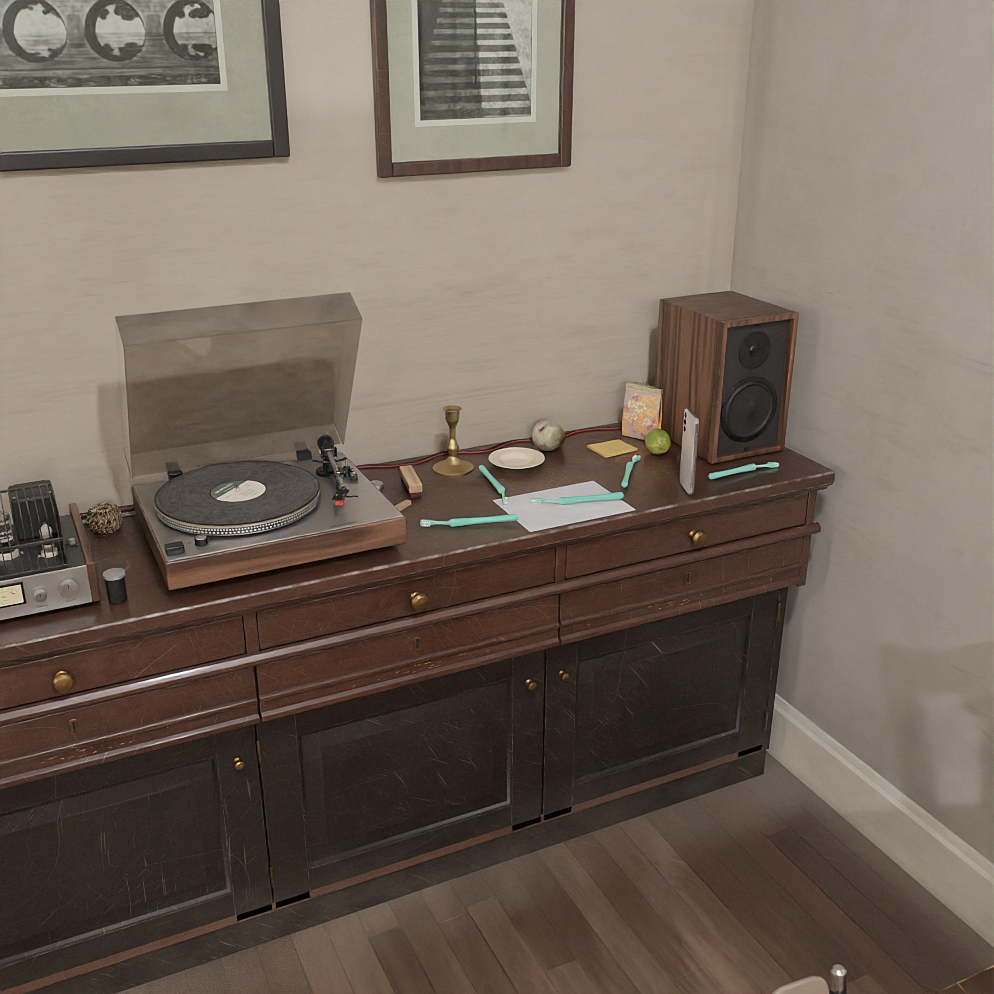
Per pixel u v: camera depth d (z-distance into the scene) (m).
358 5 2.079
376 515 1.989
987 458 2.075
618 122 2.402
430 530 2.098
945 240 2.076
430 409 2.456
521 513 2.168
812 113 2.337
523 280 2.441
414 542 2.050
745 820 2.614
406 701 2.198
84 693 1.828
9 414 2.071
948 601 2.225
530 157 2.316
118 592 1.826
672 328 2.449
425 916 2.336
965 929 2.298
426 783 2.299
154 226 2.063
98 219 2.016
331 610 1.983
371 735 2.192
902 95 2.110
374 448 2.430
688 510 2.227
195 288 2.137
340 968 2.208
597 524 2.138
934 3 2.007
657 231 2.546
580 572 2.203
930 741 2.339
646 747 2.551
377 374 2.369
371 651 2.051
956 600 2.205
